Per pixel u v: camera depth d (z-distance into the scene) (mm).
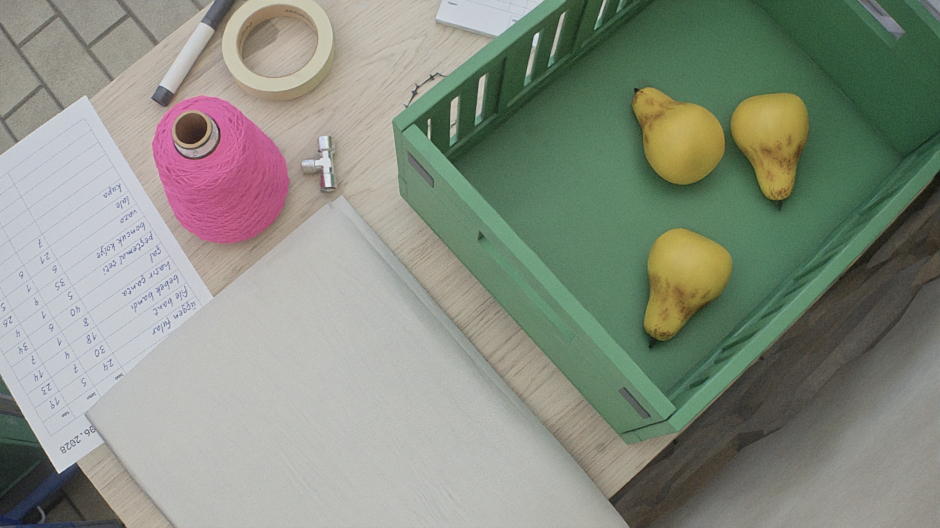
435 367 895
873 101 911
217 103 801
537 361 905
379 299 906
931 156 747
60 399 889
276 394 884
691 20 962
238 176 802
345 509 863
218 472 861
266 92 930
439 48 966
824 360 1091
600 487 882
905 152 923
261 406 879
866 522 569
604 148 933
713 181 928
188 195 804
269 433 873
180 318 907
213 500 858
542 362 905
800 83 951
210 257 919
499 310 914
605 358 713
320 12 944
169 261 918
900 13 787
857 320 1132
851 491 642
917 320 900
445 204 789
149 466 864
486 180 924
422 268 921
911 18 779
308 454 873
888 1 789
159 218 926
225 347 890
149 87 953
